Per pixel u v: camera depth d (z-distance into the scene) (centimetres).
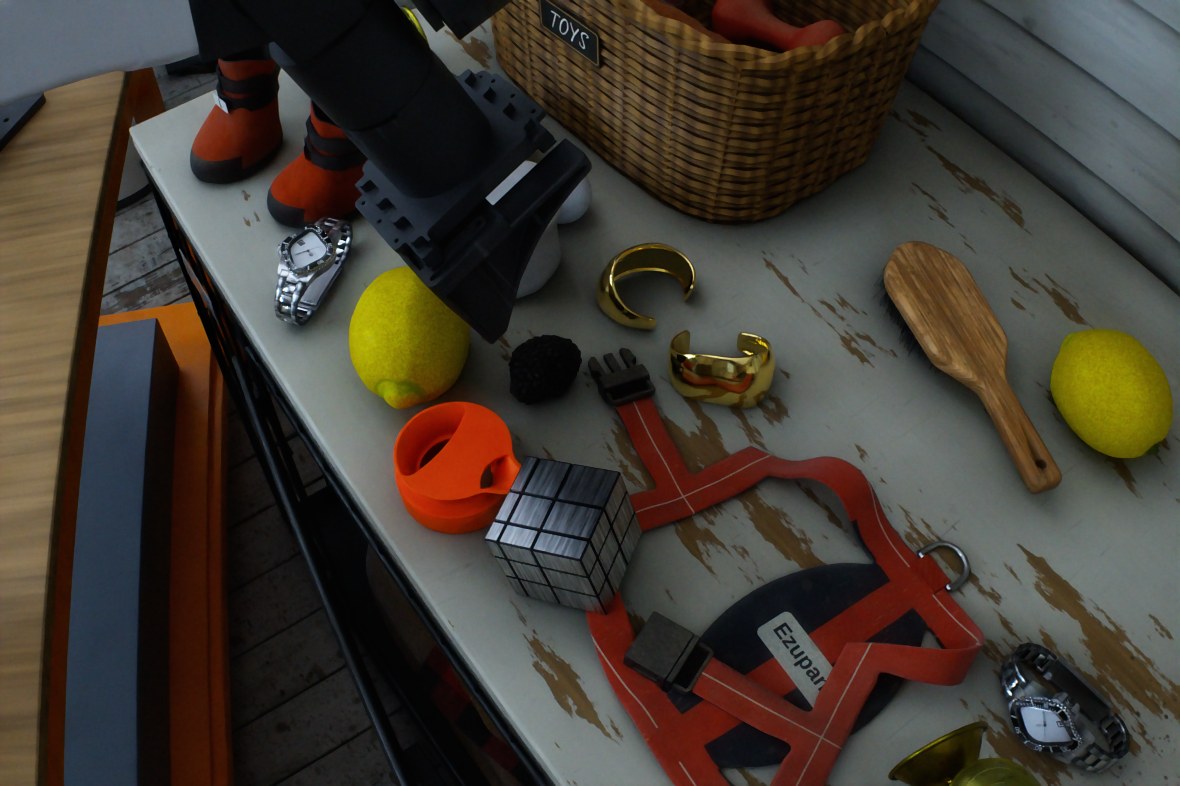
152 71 106.7
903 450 64.9
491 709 60.7
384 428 65.1
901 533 61.3
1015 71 78.9
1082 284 74.1
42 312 77.0
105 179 87.1
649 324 69.2
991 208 78.6
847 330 70.7
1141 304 73.1
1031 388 68.0
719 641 56.8
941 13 82.5
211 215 76.2
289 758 114.1
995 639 57.1
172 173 79.1
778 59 61.6
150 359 116.9
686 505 61.8
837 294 72.6
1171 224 72.3
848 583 58.8
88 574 100.1
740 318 71.1
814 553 60.4
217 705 104.1
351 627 119.8
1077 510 62.3
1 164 87.8
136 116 108.2
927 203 78.6
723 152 69.7
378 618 123.9
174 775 97.8
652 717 53.7
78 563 100.8
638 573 59.5
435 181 48.9
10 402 71.8
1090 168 76.7
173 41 36.4
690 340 69.8
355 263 73.4
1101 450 62.4
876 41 64.6
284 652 122.0
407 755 110.7
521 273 54.5
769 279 73.3
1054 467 60.4
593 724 54.1
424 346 61.4
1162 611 57.9
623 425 65.6
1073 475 63.9
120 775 87.8
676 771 52.2
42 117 91.8
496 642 56.8
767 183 72.6
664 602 58.4
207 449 121.7
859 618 57.5
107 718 91.0
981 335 66.6
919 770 46.4
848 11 80.2
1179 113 67.2
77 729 90.1
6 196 85.2
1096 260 75.7
